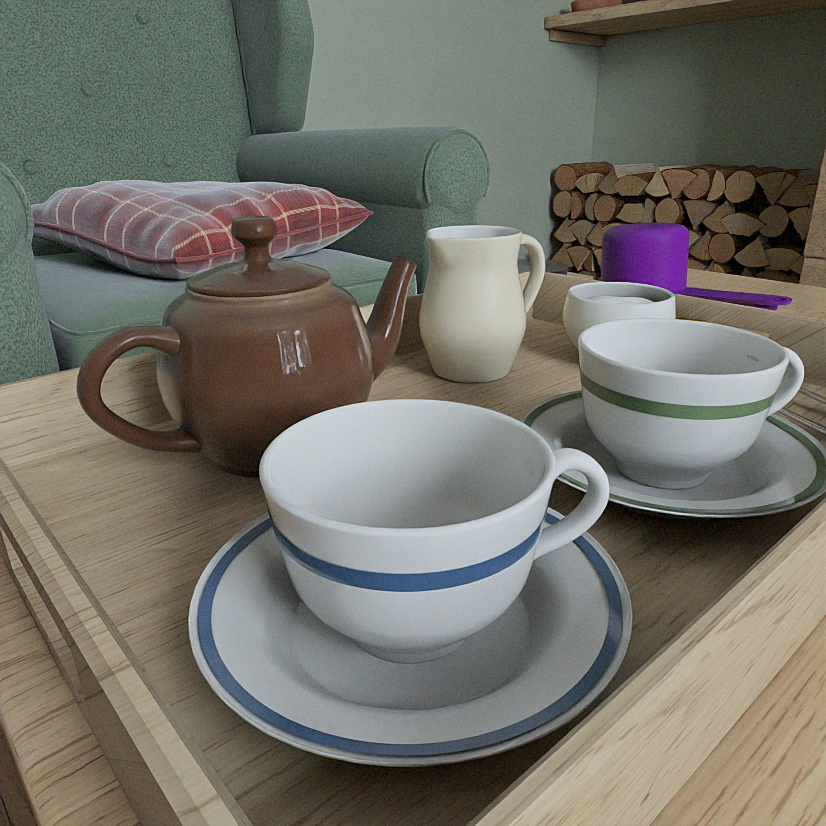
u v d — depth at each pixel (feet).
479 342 1.384
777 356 0.938
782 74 6.738
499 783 0.563
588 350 0.947
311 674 0.661
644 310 1.419
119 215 2.990
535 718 0.545
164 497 1.020
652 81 7.757
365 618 0.581
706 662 0.515
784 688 0.685
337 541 0.542
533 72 7.504
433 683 0.648
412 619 0.573
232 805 0.407
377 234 3.808
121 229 2.944
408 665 0.670
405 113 6.521
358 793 0.556
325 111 5.948
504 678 0.652
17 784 2.278
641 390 0.881
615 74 8.072
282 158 4.294
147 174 4.381
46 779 0.601
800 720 0.647
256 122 4.744
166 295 2.784
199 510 0.983
